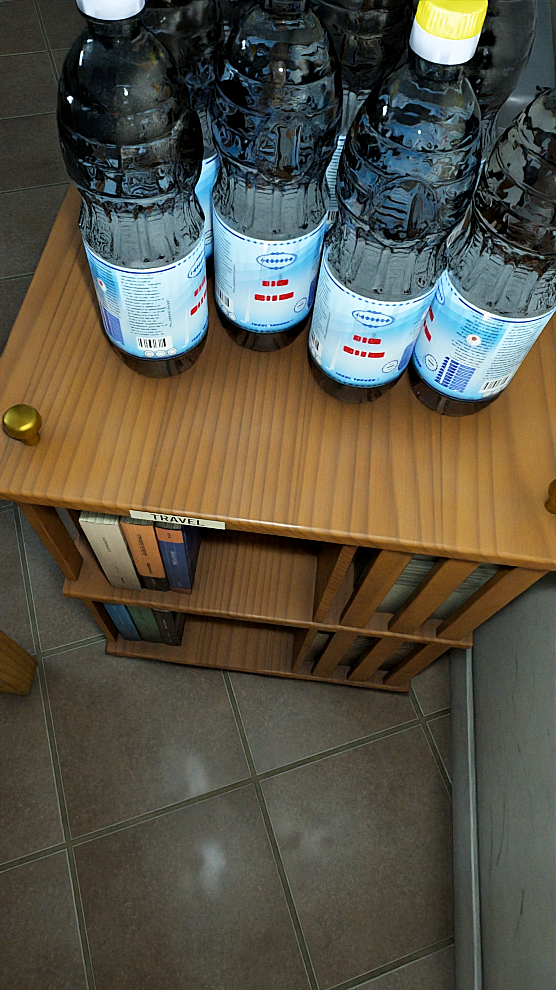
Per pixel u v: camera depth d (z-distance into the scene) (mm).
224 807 1027
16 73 1884
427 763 1077
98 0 289
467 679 1058
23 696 1086
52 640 1132
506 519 475
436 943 963
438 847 1020
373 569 555
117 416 496
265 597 726
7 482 464
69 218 592
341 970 939
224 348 533
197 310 459
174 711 1090
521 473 495
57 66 1913
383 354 446
